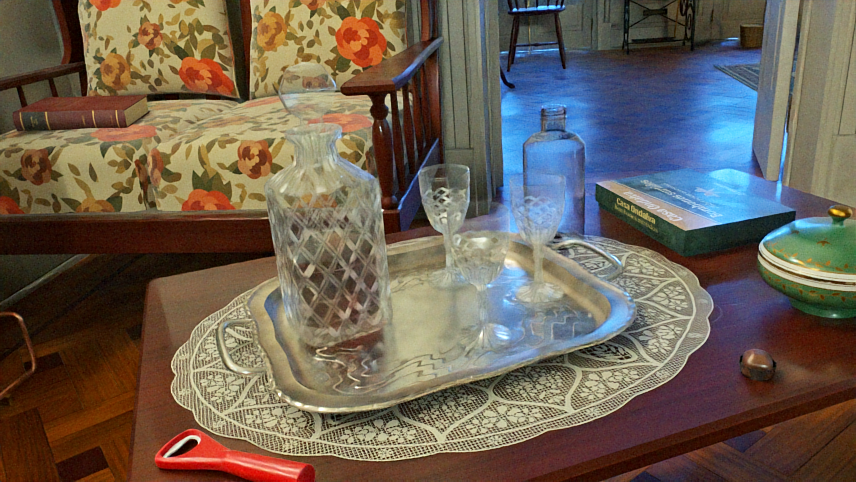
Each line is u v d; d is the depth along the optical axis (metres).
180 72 1.916
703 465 1.090
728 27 5.929
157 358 0.665
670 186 0.923
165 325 0.730
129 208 1.493
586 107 3.787
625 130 3.218
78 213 1.512
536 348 0.590
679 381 0.561
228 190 1.435
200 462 0.497
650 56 5.467
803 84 2.121
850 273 0.590
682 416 0.519
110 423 1.325
